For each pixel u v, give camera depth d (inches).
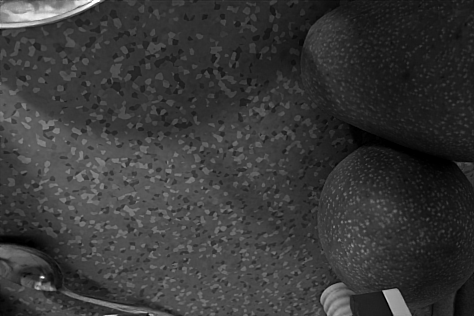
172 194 8.37
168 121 7.58
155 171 8.03
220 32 6.97
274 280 10.25
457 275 6.31
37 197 7.76
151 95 7.26
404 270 6.14
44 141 7.25
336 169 7.40
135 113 7.36
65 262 8.65
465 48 5.28
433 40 5.46
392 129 6.21
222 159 8.22
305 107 8.03
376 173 6.54
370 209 6.29
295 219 9.40
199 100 7.50
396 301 5.45
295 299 10.79
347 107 6.45
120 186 8.03
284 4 6.96
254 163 8.42
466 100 5.40
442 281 6.31
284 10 7.01
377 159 6.73
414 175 6.32
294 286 10.52
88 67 6.79
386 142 7.10
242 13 6.89
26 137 7.14
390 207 6.17
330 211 6.93
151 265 9.18
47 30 6.36
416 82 5.63
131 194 8.17
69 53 6.61
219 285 9.94
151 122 7.51
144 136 7.62
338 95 6.43
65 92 6.91
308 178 8.90
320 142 8.51
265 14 6.98
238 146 8.15
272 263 9.94
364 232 6.30
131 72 6.99
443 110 5.58
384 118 6.15
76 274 8.87
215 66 7.25
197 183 8.37
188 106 7.51
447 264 6.11
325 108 6.81
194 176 8.27
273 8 6.96
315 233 9.75
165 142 7.77
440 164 6.55
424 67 5.54
